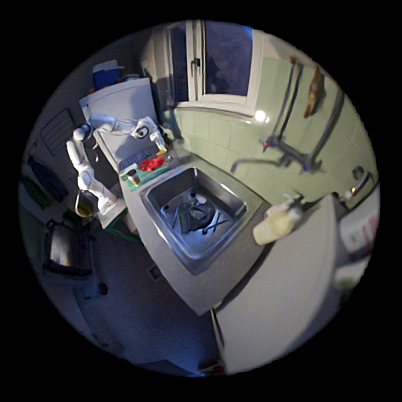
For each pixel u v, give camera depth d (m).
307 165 0.180
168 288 0.850
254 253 0.330
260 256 0.387
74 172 0.717
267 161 0.264
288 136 0.234
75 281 0.386
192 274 0.296
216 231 0.581
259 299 0.159
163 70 0.395
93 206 1.238
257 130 0.315
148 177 0.602
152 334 0.431
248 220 0.414
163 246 0.359
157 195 0.599
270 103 0.203
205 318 0.628
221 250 0.345
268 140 0.241
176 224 0.611
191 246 0.530
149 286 0.842
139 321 0.525
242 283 0.305
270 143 0.244
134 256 1.053
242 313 0.149
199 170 0.634
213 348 0.331
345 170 0.105
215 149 0.570
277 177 0.366
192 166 0.653
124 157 0.817
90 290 0.539
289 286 0.119
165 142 0.816
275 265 0.233
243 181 0.551
